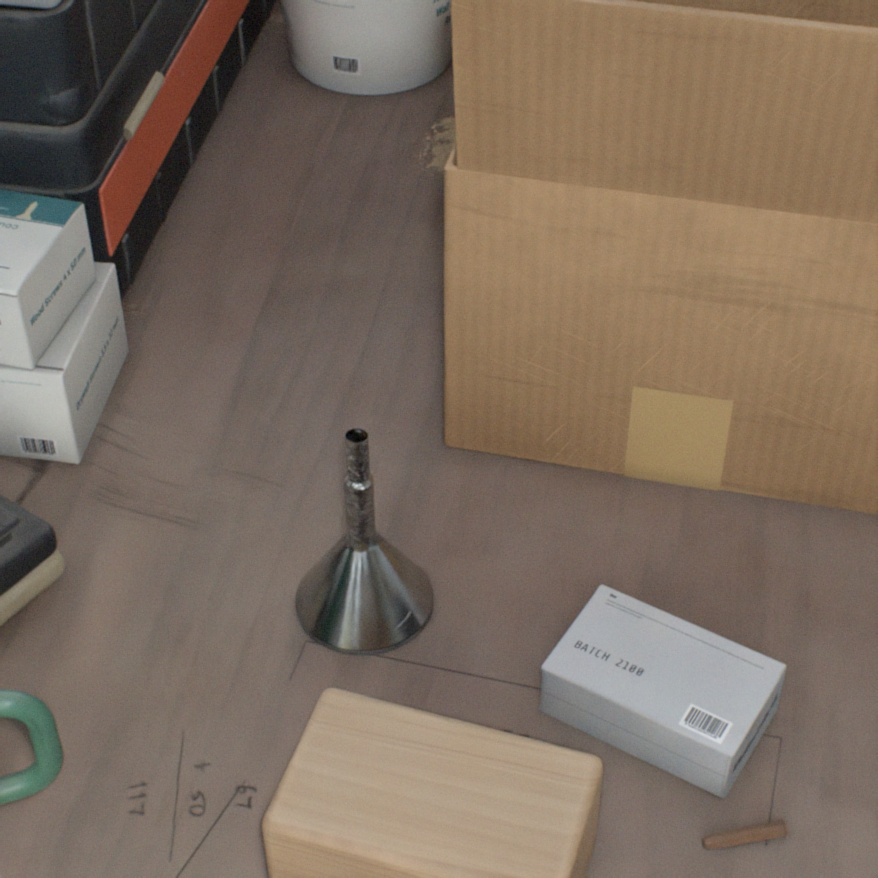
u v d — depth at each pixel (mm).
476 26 682
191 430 870
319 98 1110
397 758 640
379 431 870
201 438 865
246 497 834
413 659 757
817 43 651
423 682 748
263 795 703
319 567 766
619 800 702
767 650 762
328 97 1111
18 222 821
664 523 821
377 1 1058
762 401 794
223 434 868
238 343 922
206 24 1033
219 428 871
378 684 747
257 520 822
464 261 778
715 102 685
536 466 851
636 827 692
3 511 759
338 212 1014
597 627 729
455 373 826
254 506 829
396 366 908
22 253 802
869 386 774
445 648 762
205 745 722
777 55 660
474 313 798
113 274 875
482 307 794
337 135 1077
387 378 901
